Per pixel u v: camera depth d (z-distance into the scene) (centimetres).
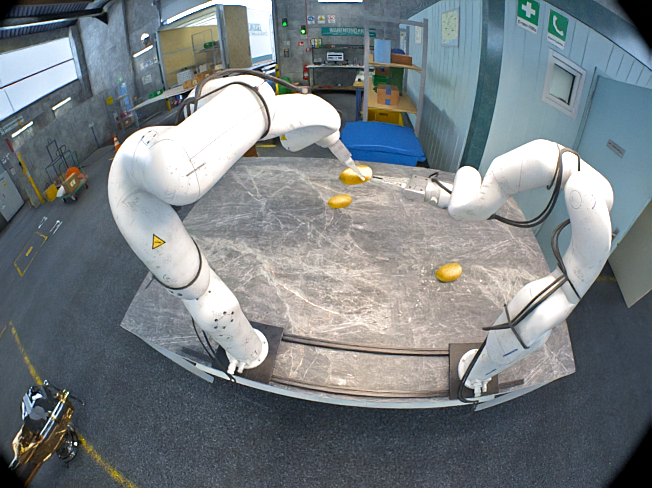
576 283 20.7
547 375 44.9
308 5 467.4
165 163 18.6
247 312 74.8
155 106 773.6
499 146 147.6
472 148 156.4
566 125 103.9
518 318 28.4
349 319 72.1
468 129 158.3
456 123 184.0
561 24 48.2
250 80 23.8
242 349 53.1
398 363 60.9
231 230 102.2
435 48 210.3
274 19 504.2
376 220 102.6
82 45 458.4
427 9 198.0
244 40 527.2
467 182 50.6
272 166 139.3
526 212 179.6
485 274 79.2
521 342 26.6
